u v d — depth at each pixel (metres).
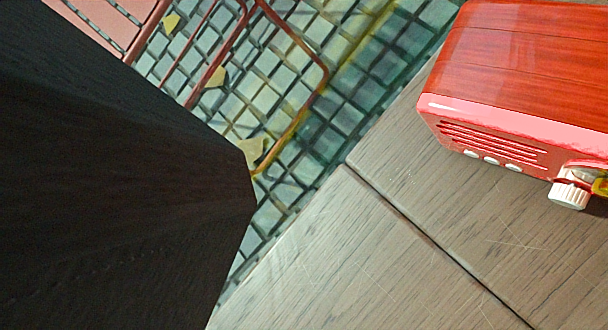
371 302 0.346
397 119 0.367
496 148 0.280
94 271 0.053
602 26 0.224
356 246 0.360
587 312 0.288
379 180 0.363
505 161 0.298
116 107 0.065
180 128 0.089
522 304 0.303
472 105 0.244
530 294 0.302
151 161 0.069
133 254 0.062
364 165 0.371
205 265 0.104
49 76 0.055
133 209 0.060
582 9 0.229
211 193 0.094
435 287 0.328
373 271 0.350
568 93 0.224
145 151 0.068
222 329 0.399
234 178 0.117
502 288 0.309
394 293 0.340
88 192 0.051
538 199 0.311
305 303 0.370
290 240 0.388
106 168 0.056
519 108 0.232
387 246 0.349
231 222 0.112
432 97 0.259
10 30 0.066
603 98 0.217
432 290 0.328
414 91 0.365
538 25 0.237
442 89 0.256
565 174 0.269
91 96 0.061
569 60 0.227
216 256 0.111
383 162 0.364
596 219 0.295
